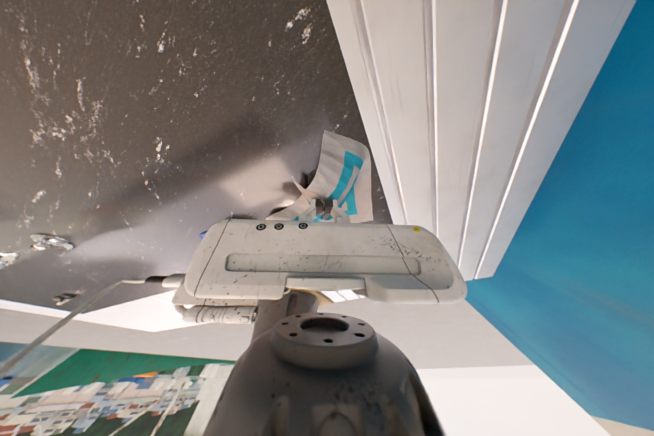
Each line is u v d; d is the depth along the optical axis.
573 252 0.364
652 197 0.237
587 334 0.432
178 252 0.319
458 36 0.124
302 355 0.054
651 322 0.307
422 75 0.139
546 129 0.172
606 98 0.230
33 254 0.316
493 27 0.124
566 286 0.417
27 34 0.118
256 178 0.205
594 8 0.115
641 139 0.222
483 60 0.133
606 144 0.250
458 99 0.152
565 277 0.408
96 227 0.265
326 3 0.111
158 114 0.155
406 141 0.178
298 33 0.120
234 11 0.112
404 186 0.220
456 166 0.200
